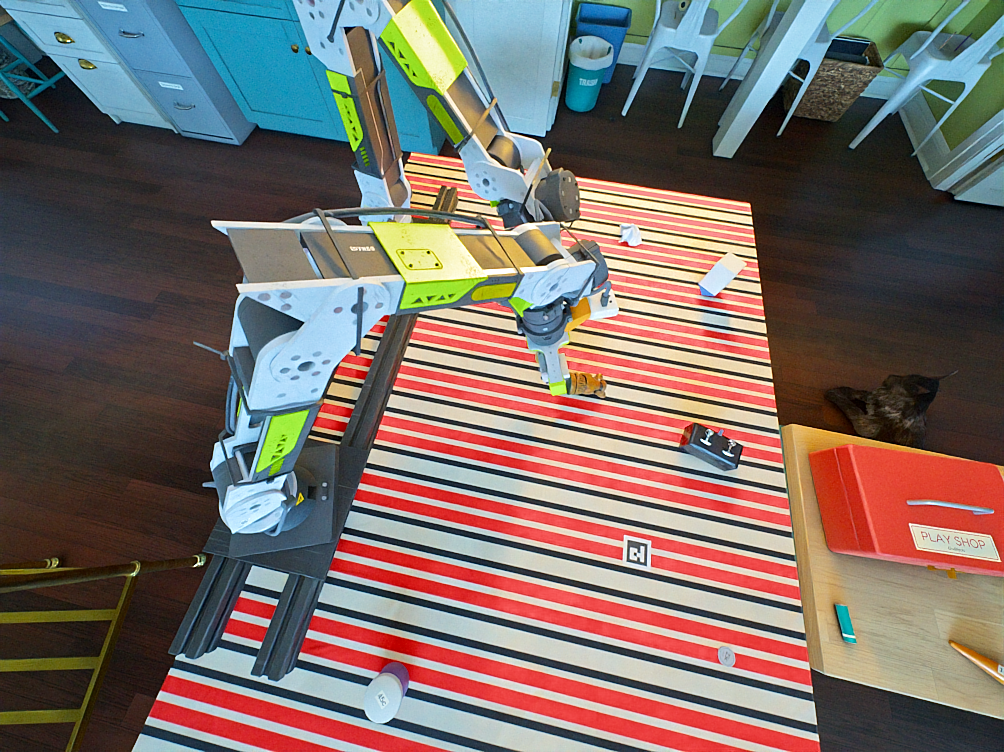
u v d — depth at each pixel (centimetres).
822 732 108.5
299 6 36.7
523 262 33.5
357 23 35.9
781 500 58.6
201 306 168.5
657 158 218.0
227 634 49.9
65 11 167.6
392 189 58.8
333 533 50.5
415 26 36.2
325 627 50.5
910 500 53.9
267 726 46.0
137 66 185.1
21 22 176.7
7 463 137.4
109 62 186.7
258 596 51.9
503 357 68.7
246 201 197.4
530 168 47.0
